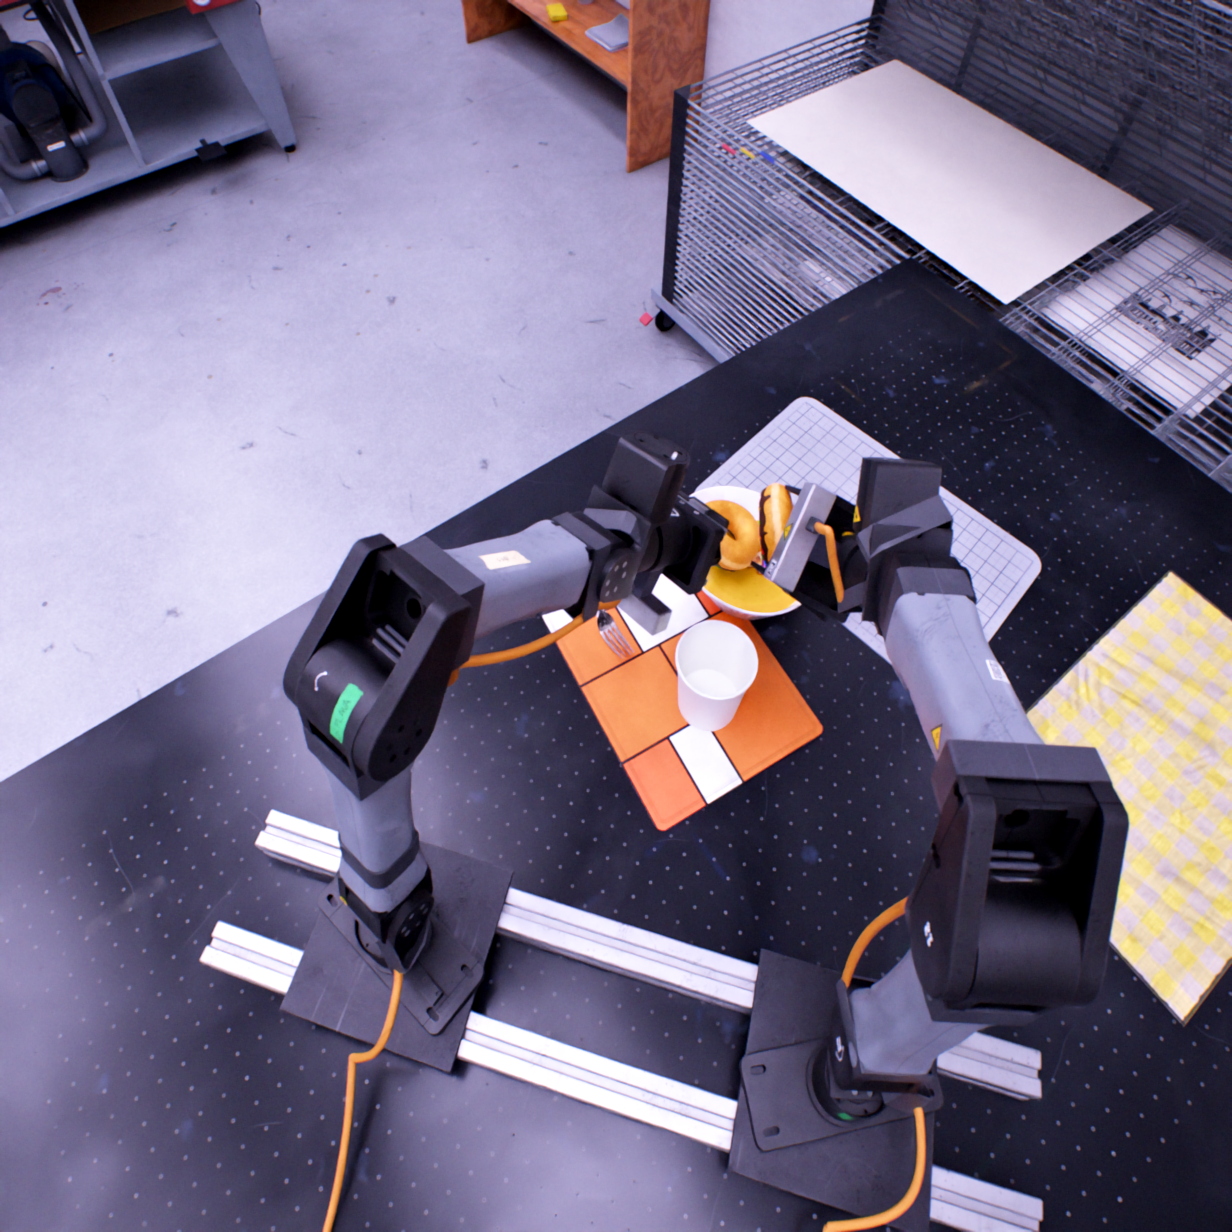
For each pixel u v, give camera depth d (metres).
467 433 2.434
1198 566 1.101
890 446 1.211
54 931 0.830
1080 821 0.403
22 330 2.675
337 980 0.767
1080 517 1.144
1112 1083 0.768
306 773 0.927
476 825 0.898
